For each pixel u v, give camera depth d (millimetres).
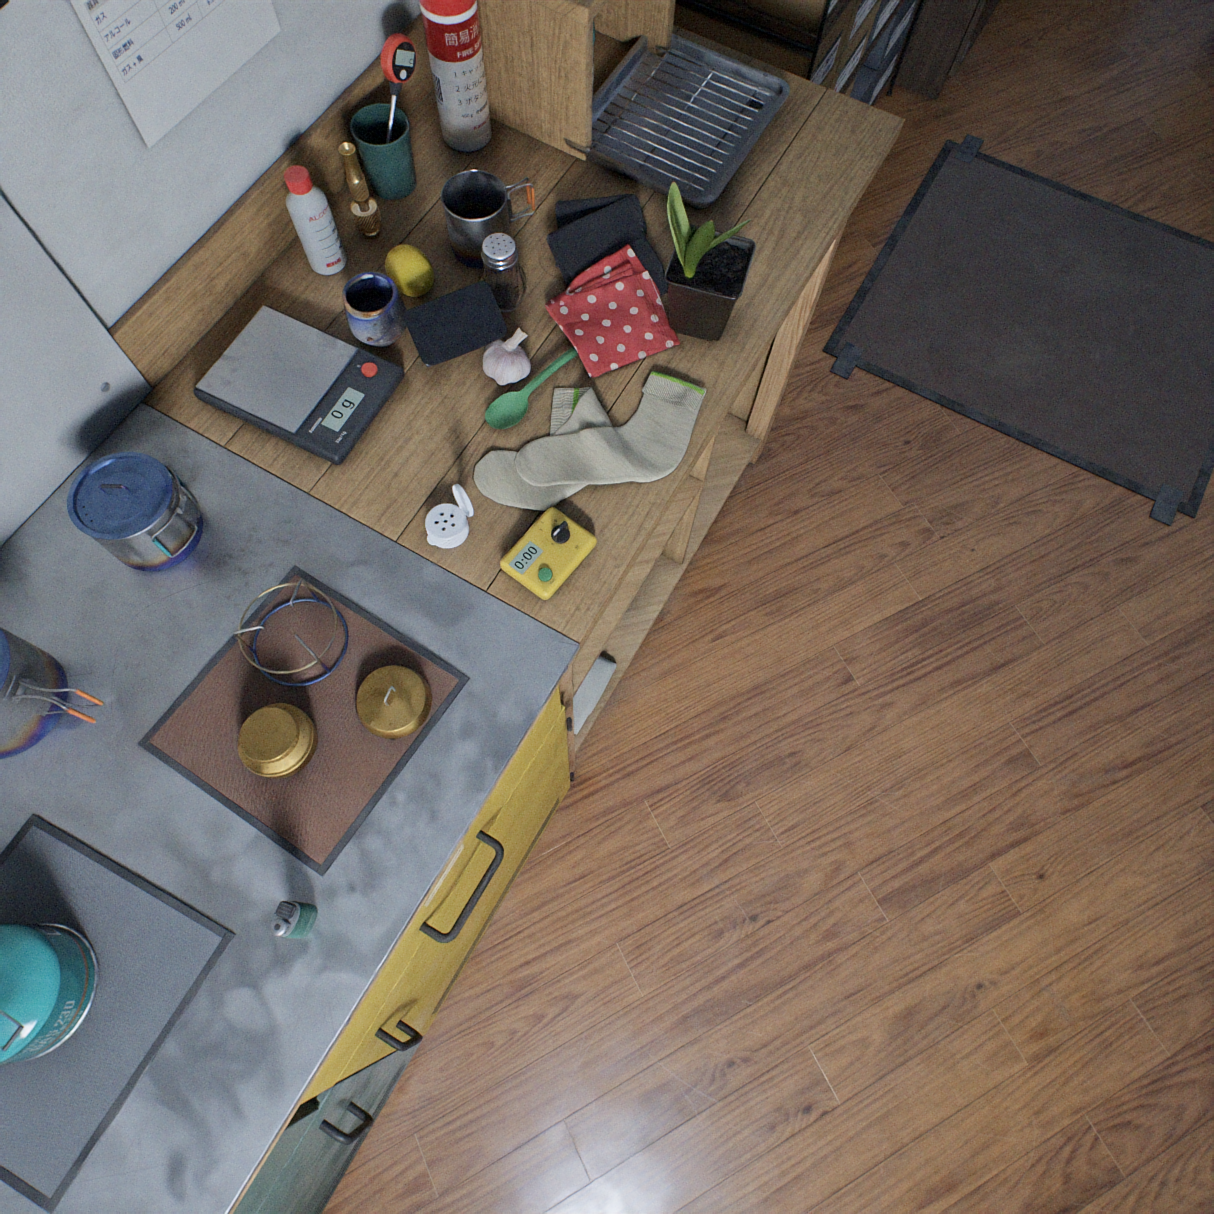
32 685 786
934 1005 1560
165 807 831
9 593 909
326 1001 771
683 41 1215
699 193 1137
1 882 800
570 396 1015
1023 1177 1467
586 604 919
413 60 1043
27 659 811
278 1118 737
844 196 1145
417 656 890
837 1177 1459
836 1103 1499
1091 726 1761
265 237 1049
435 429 997
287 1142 841
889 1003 1559
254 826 823
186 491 958
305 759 828
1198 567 1901
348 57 1052
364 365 997
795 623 1830
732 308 987
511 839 1229
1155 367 2094
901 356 2092
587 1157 1460
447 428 997
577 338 1026
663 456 987
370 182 1113
